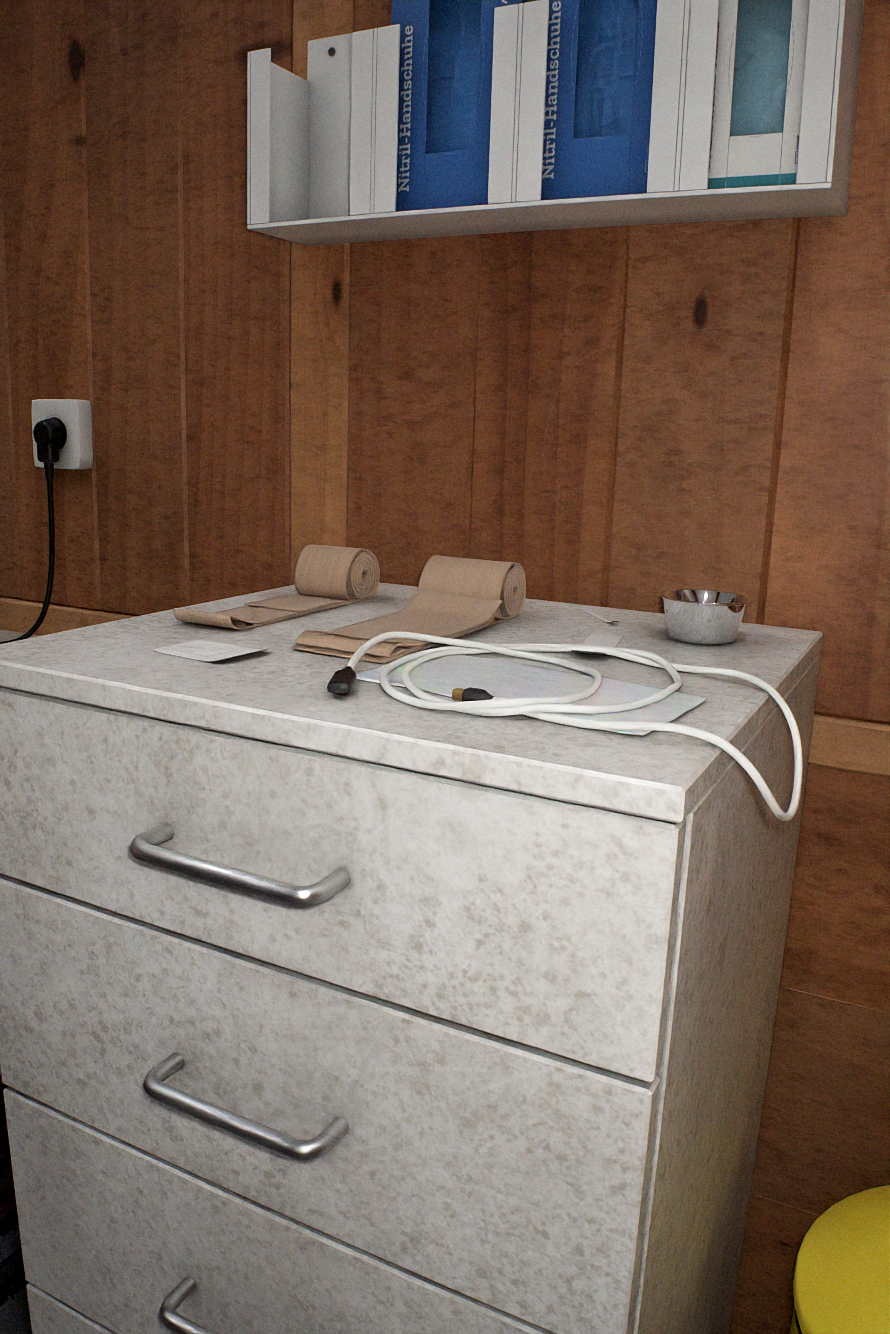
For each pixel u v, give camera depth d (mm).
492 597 849
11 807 695
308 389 1083
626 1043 506
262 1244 663
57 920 695
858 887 914
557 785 493
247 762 586
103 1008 691
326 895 548
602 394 937
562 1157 538
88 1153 733
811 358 848
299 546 1128
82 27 1134
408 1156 588
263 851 594
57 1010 715
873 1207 801
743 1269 1043
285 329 1083
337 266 1039
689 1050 570
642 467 933
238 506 1156
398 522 1064
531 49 807
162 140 1110
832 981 942
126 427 1212
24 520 1324
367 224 930
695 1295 755
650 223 883
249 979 619
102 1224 743
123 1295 750
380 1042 581
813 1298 725
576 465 962
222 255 1102
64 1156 748
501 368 978
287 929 597
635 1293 549
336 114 1003
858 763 886
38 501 1305
